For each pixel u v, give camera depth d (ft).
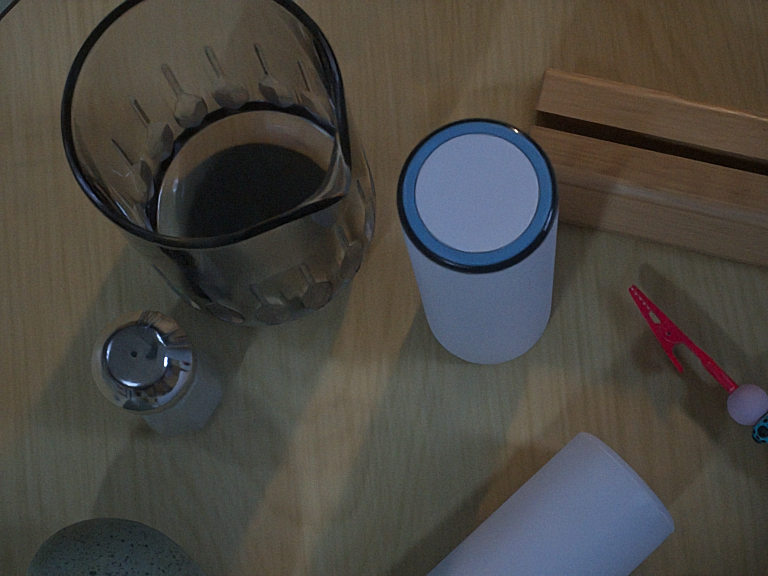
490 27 2.314
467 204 1.727
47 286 2.293
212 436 2.225
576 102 2.162
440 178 1.735
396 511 2.179
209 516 2.201
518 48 2.304
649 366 2.190
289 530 2.187
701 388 2.177
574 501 2.007
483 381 2.206
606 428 2.177
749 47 2.272
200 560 2.190
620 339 2.201
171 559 2.045
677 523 2.142
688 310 2.201
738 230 2.133
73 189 2.321
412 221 1.726
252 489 2.204
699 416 2.169
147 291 2.278
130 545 2.034
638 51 2.286
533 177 1.725
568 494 2.013
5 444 2.250
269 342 2.246
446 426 2.198
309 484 2.198
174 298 2.272
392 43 2.323
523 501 2.038
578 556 1.994
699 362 2.184
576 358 2.201
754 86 2.260
